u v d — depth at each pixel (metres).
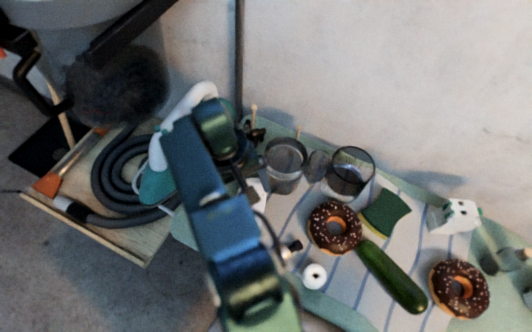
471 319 0.577
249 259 0.283
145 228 1.070
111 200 1.081
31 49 0.555
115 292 1.370
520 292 0.606
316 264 0.579
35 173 1.617
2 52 0.541
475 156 0.732
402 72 0.656
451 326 0.569
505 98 0.598
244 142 0.469
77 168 1.164
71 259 1.426
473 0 0.503
